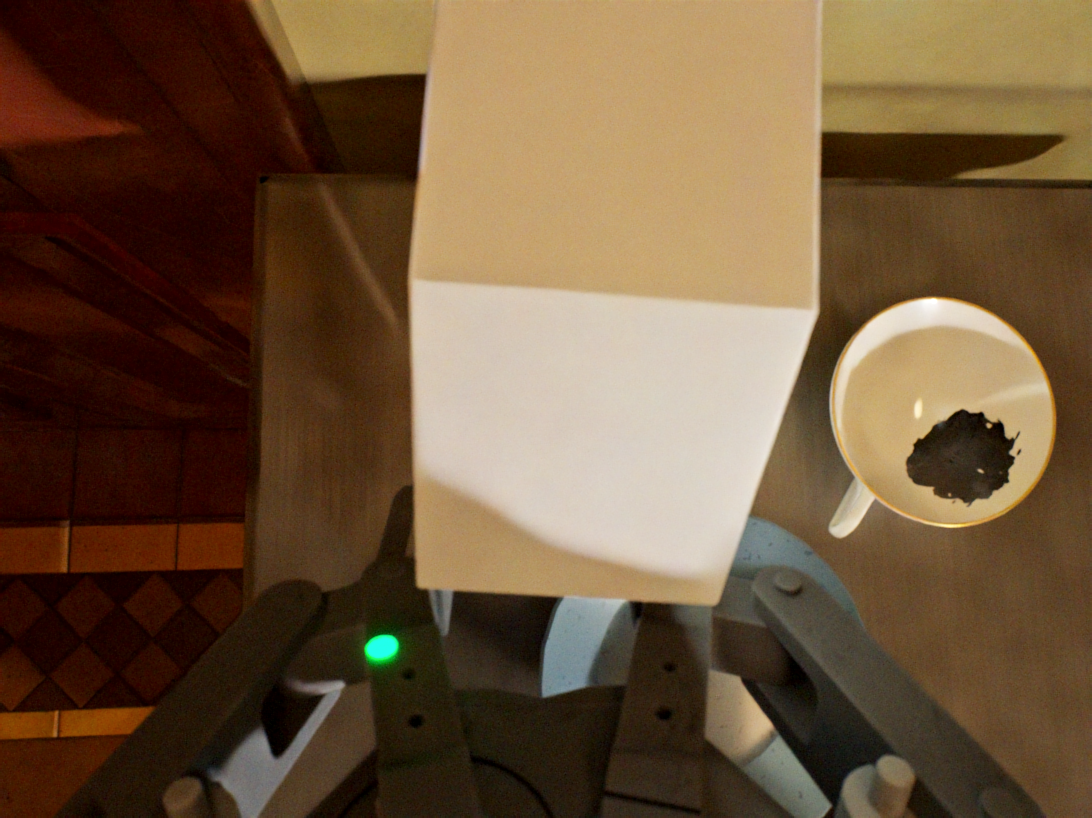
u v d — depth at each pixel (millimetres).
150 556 1168
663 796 96
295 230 302
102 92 290
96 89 288
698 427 87
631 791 96
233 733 119
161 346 692
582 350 81
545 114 79
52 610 1149
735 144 80
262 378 293
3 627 1140
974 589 299
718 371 83
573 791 106
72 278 521
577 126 79
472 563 101
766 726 282
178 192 376
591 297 77
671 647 121
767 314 78
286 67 254
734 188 80
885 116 317
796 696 143
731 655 145
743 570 285
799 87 82
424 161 78
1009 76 290
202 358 763
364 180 306
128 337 658
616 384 84
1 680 1129
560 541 98
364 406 294
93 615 1151
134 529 1172
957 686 294
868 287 314
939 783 105
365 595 140
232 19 217
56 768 1117
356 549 286
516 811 103
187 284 516
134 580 1162
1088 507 307
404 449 292
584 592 104
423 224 77
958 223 321
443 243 77
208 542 1177
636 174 79
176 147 321
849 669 123
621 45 81
